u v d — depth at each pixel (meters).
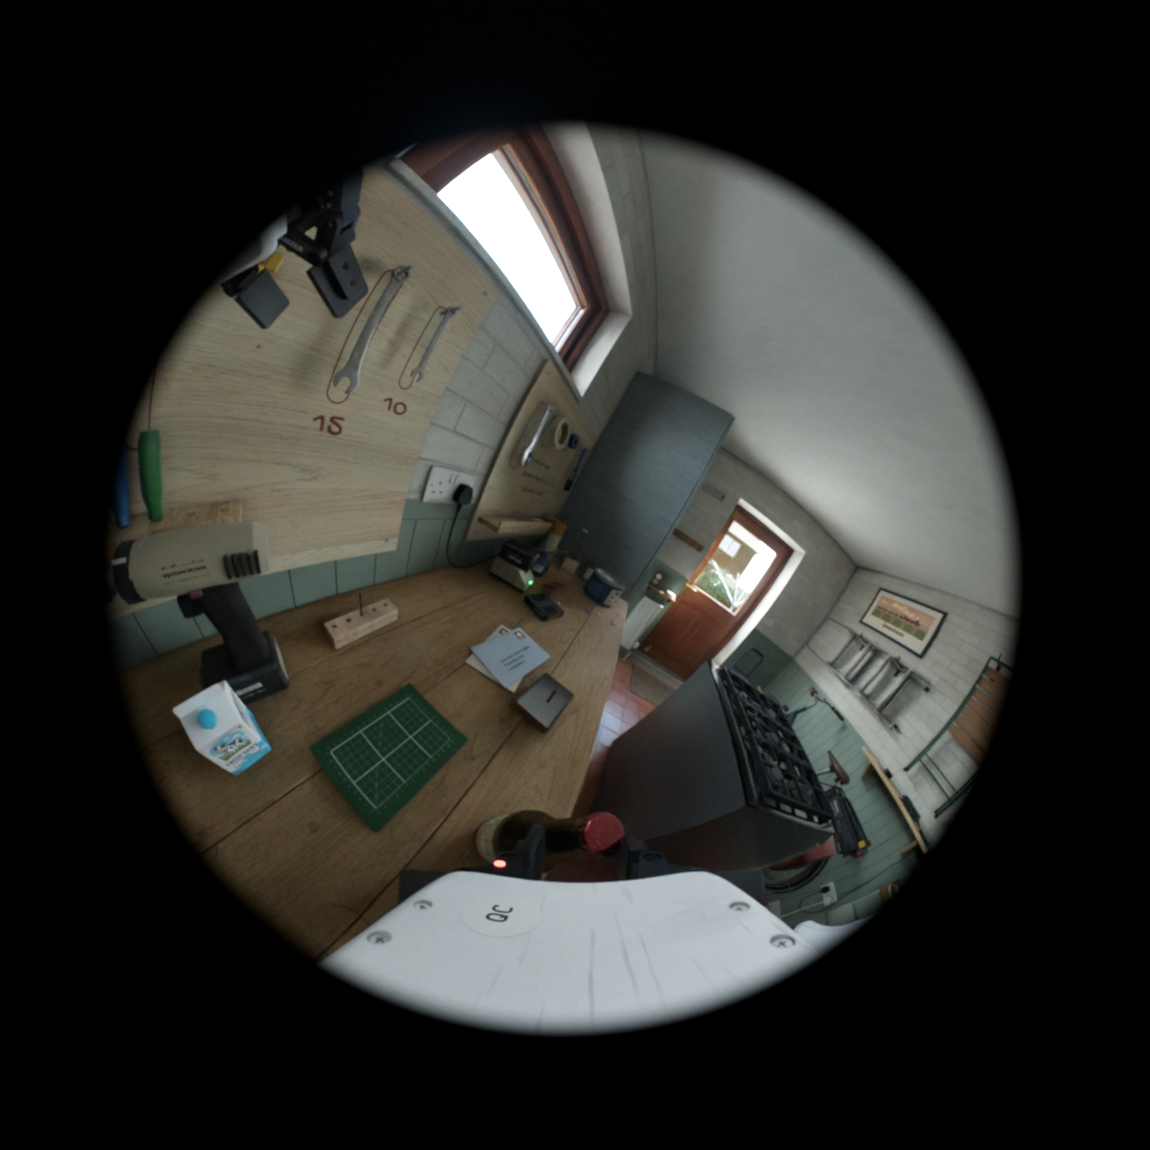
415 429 0.303
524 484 0.739
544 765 0.281
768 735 0.550
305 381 0.108
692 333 0.629
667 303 0.517
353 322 0.102
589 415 0.825
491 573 0.717
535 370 0.439
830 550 1.302
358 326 0.111
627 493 1.095
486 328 0.263
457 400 0.343
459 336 0.234
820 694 1.089
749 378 0.682
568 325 0.527
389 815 0.125
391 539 0.397
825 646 1.283
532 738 0.317
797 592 1.532
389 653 0.313
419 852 0.108
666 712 0.976
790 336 0.312
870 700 0.590
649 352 0.841
